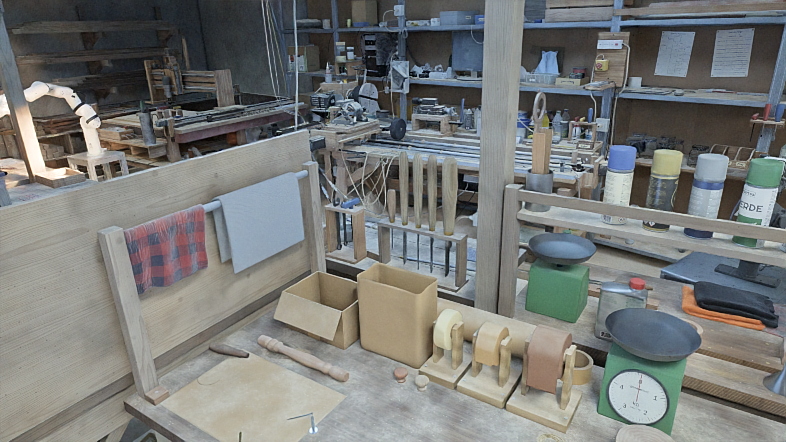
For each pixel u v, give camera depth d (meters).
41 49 6.279
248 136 5.810
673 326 1.230
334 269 2.044
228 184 1.554
